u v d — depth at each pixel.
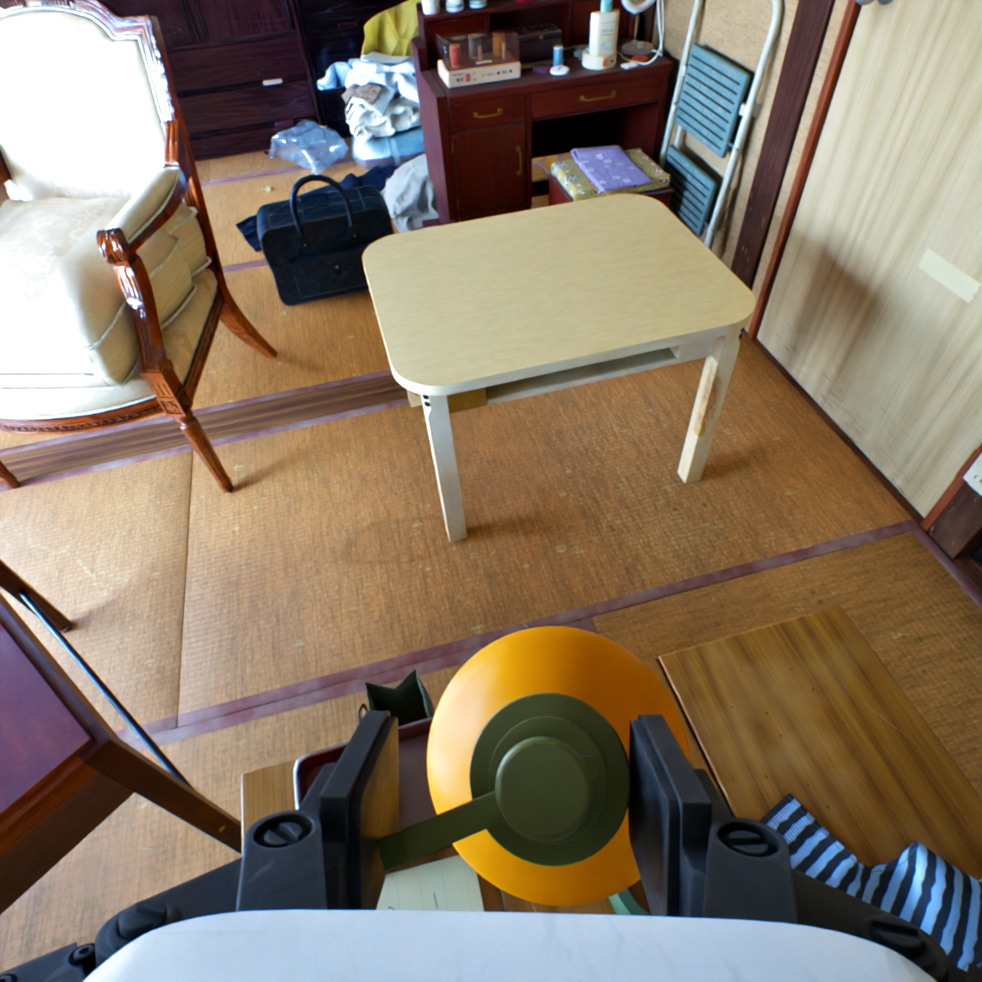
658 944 0.072
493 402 1.309
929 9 1.238
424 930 0.074
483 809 0.124
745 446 1.752
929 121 1.293
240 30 2.918
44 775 0.710
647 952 0.070
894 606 1.411
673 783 0.116
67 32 1.468
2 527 1.700
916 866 0.484
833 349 1.718
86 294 1.339
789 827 0.517
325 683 1.361
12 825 0.689
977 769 1.185
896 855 0.502
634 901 0.450
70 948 0.090
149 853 1.164
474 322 1.312
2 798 0.696
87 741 0.733
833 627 0.632
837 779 0.541
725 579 1.478
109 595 1.539
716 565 1.506
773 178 1.765
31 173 1.642
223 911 0.095
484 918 0.077
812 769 0.547
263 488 1.744
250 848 0.101
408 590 1.504
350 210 2.124
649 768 0.127
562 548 1.560
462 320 1.319
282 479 1.762
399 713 1.180
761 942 0.073
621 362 1.356
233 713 1.329
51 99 1.543
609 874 0.170
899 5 1.297
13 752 0.728
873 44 1.377
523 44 2.067
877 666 0.604
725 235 2.073
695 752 0.562
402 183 2.679
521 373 1.213
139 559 1.605
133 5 2.760
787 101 1.644
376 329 2.205
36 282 1.348
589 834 0.139
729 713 0.582
